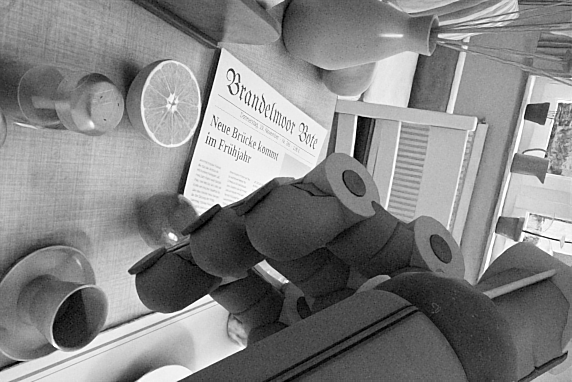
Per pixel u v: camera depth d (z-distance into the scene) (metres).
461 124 0.981
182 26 0.422
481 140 2.559
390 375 0.090
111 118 0.280
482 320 0.103
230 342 0.638
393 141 1.049
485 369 0.098
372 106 1.037
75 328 0.370
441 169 1.029
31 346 0.371
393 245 0.163
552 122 2.597
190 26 0.430
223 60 0.486
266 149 0.598
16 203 0.336
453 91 2.253
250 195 0.185
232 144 0.534
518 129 2.462
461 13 1.841
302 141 0.678
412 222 0.172
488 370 0.099
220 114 0.501
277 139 0.616
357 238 0.160
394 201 2.806
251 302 0.199
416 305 0.105
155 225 0.410
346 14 0.529
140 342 0.479
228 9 0.366
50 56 0.333
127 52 0.389
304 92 0.666
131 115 0.383
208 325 0.581
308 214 0.141
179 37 0.436
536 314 0.126
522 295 0.129
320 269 0.187
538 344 0.126
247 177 0.575
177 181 0.478
